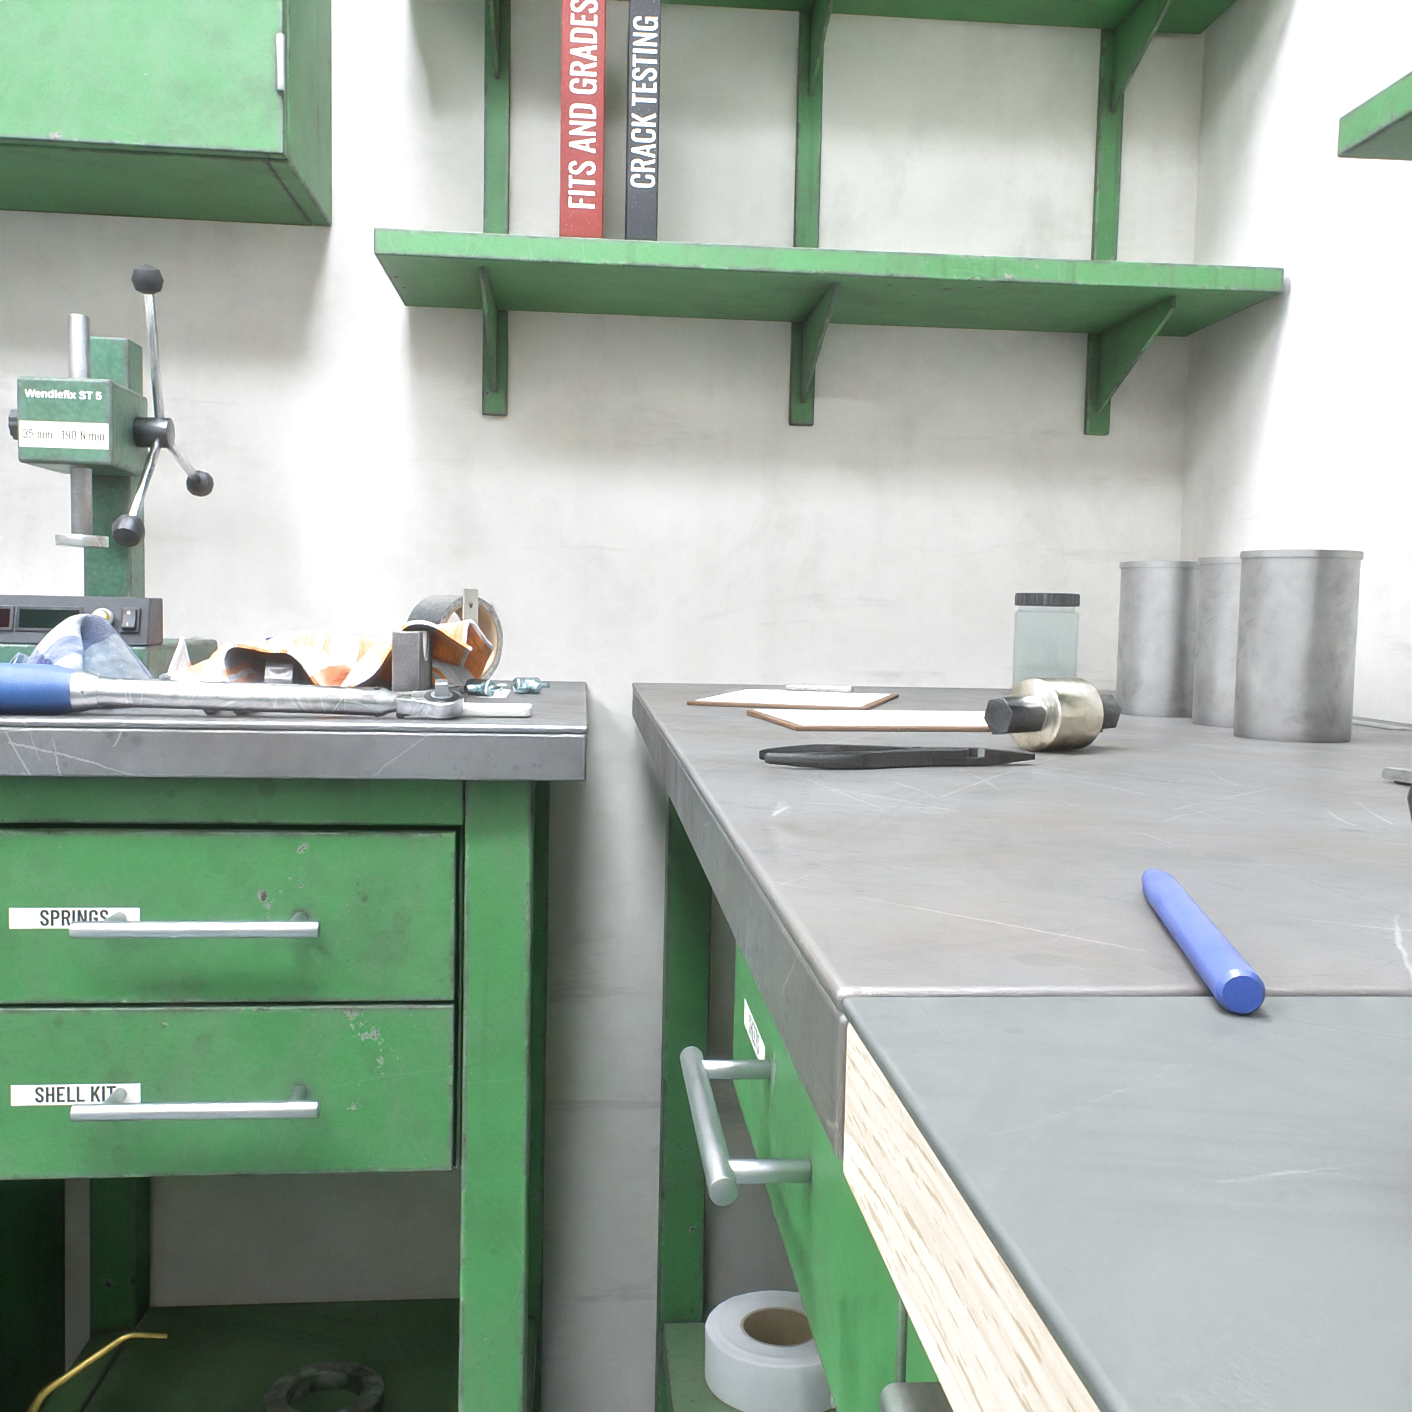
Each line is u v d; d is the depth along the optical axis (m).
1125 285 1.391
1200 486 1.609
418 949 1.034
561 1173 1.648
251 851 1.018
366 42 1.539
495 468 1.584
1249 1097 0.244
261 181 1.388
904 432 1.622
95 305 1.533
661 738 1.016
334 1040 1.034
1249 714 1.005
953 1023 0.284
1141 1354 0.158
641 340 1.588
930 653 1.644
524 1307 1.062
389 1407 1.404
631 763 1.621
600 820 1.623
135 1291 1.549
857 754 0.746
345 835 1.024
